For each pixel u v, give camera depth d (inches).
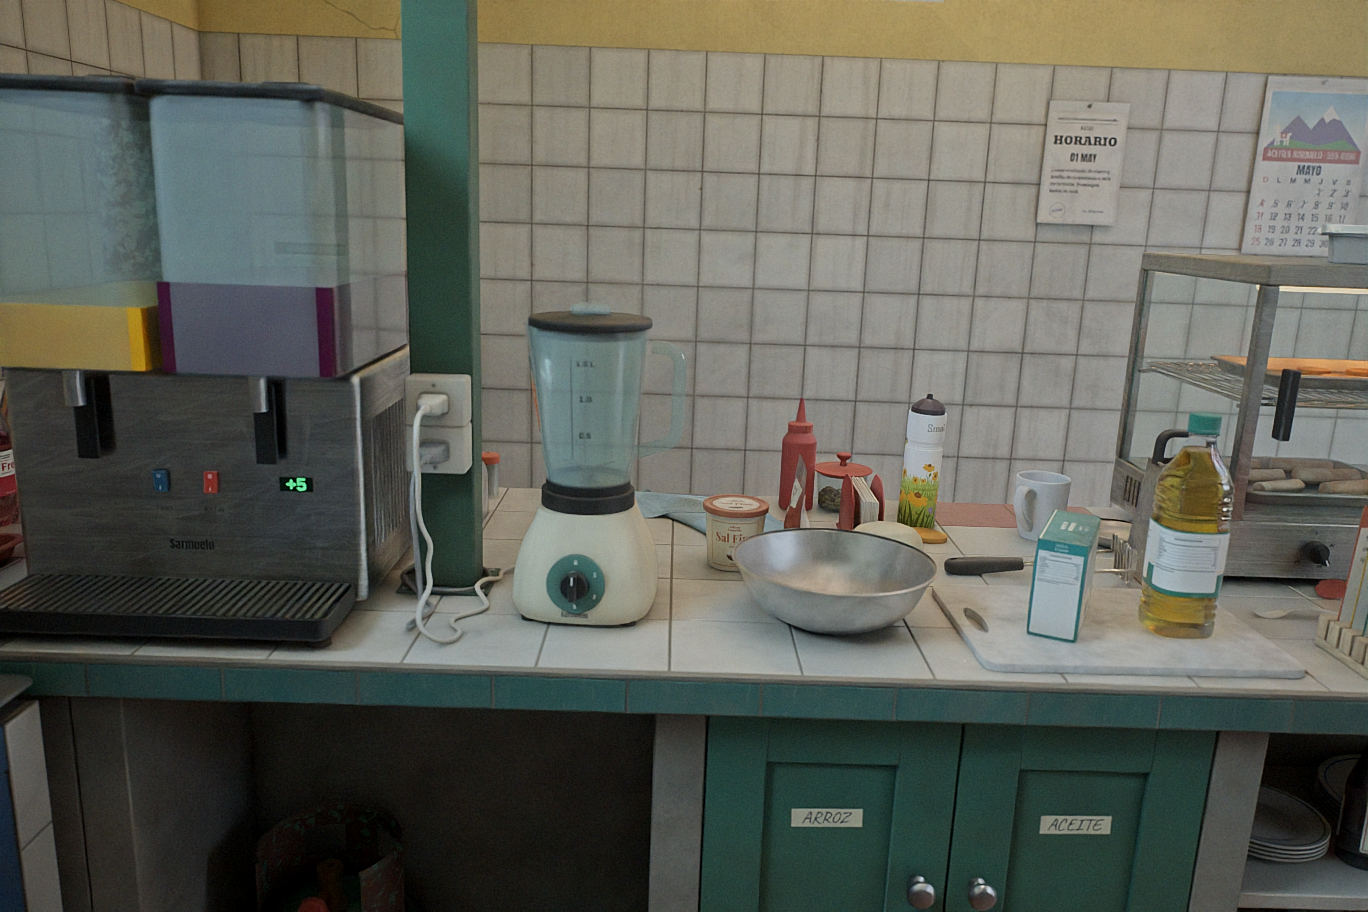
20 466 48.97
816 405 114.10
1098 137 107.32
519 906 65.39
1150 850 49.33
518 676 45.63
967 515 71.73
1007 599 54.84
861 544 56.29
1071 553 48.53
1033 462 115.75
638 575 50.26
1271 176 108.32
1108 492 116.61
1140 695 46.02
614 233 109.68
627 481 51.39
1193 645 49.71
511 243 109.85
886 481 116.15
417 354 51.53
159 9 96.82
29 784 45.02
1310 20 105.19
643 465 115.56
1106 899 50.29
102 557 50.04
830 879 49.95
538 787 63.46
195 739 54.89
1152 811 48.84
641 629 50.32
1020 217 109.55
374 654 46.50
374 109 49.88
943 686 45.80
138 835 49.22
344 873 61.15
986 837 49.11
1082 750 48.09
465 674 45.60
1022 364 113.18
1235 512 58.33
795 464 70.23
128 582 49.27
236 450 48.85
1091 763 48.25
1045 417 114.57
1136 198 109.16
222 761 58.35
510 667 45.81
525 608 50.35
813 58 105.75
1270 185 108.53
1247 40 105.60
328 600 50.38
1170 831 49.10
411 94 48.68
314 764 63.01
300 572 50.28
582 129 107.22
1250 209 109.08
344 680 45.57
